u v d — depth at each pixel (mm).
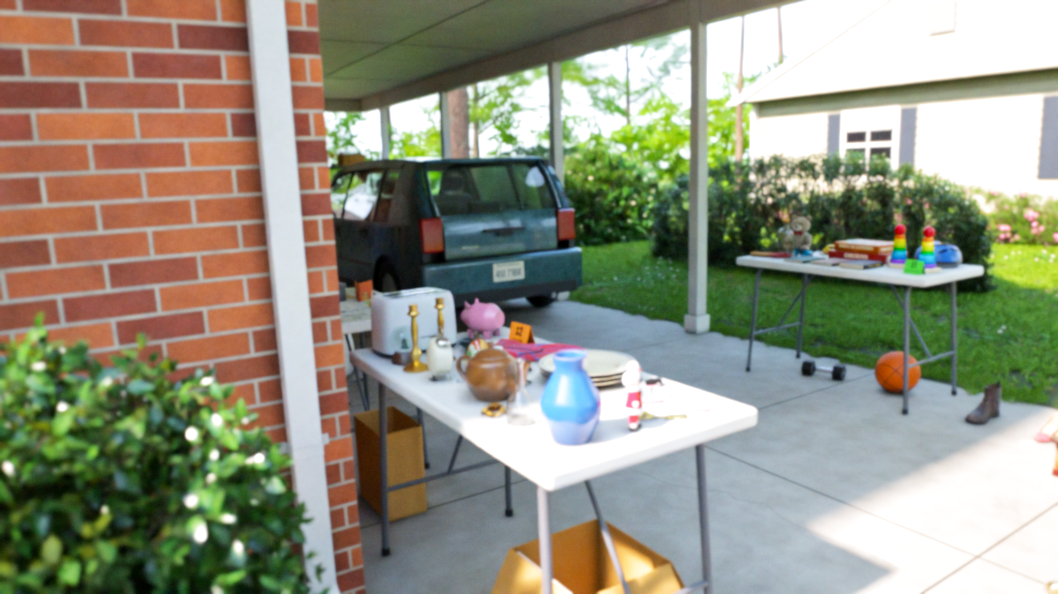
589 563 2085
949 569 2243
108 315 1608
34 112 1476
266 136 1671
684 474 3055
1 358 1233
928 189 7009
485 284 5904
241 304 1764
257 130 1702
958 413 3640
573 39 6514
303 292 1771
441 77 8887
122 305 1621
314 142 1803
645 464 3175
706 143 5405
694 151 5408
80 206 1547
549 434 1562
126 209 1597
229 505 1103
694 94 5331
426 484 3047
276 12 1642
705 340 5406
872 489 2834
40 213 1508
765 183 8700
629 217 12312
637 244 11988
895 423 3541
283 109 1682
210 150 1675
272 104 1667
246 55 1686
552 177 6414
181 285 1683
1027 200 10213
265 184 1698
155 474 1231
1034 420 3490
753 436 3453
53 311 1547
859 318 5848
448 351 1966
